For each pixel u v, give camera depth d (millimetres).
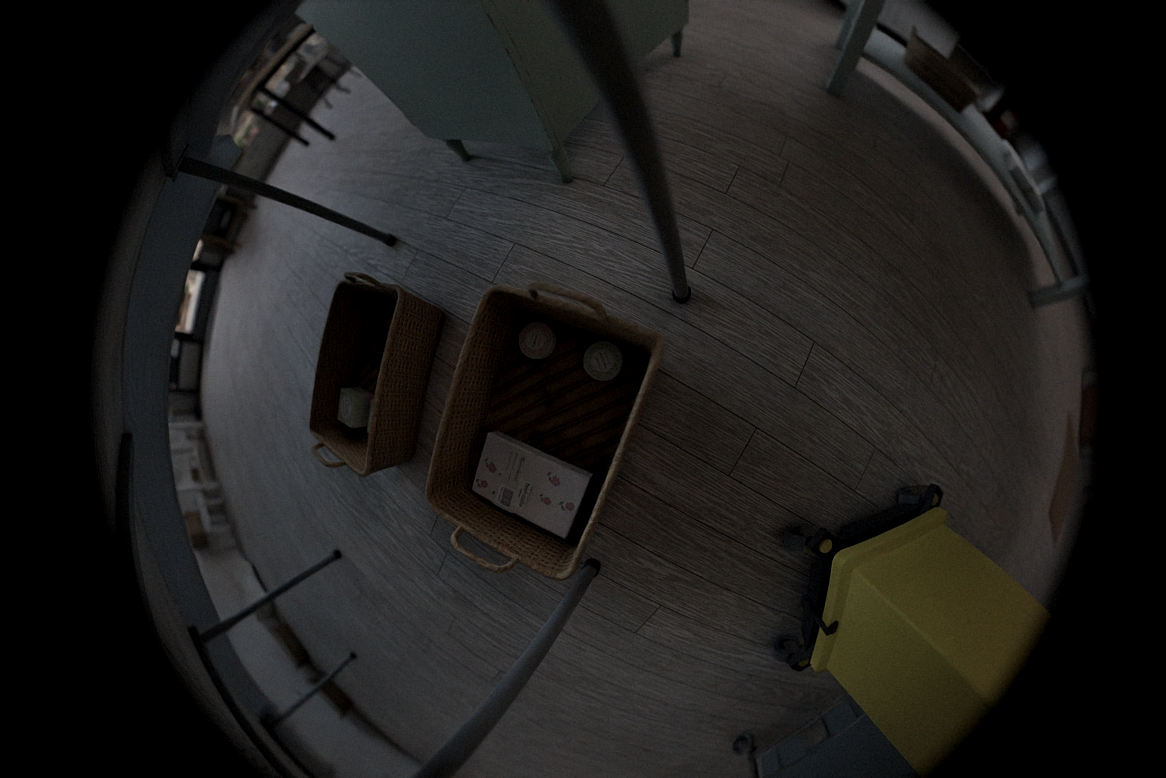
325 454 727
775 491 490
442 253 638
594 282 564
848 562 323
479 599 605
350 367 628
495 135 448
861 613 265
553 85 325
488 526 464
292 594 878
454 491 514
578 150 578
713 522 512
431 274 643
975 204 305
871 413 450
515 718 590
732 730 459
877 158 419
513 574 587
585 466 526
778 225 493
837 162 453
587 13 54
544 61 272
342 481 706
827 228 469
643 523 537
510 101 331
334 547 731
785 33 439
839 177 455
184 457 1055
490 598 599
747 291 508
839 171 453
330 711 702
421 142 690
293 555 828
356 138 807
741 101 499
